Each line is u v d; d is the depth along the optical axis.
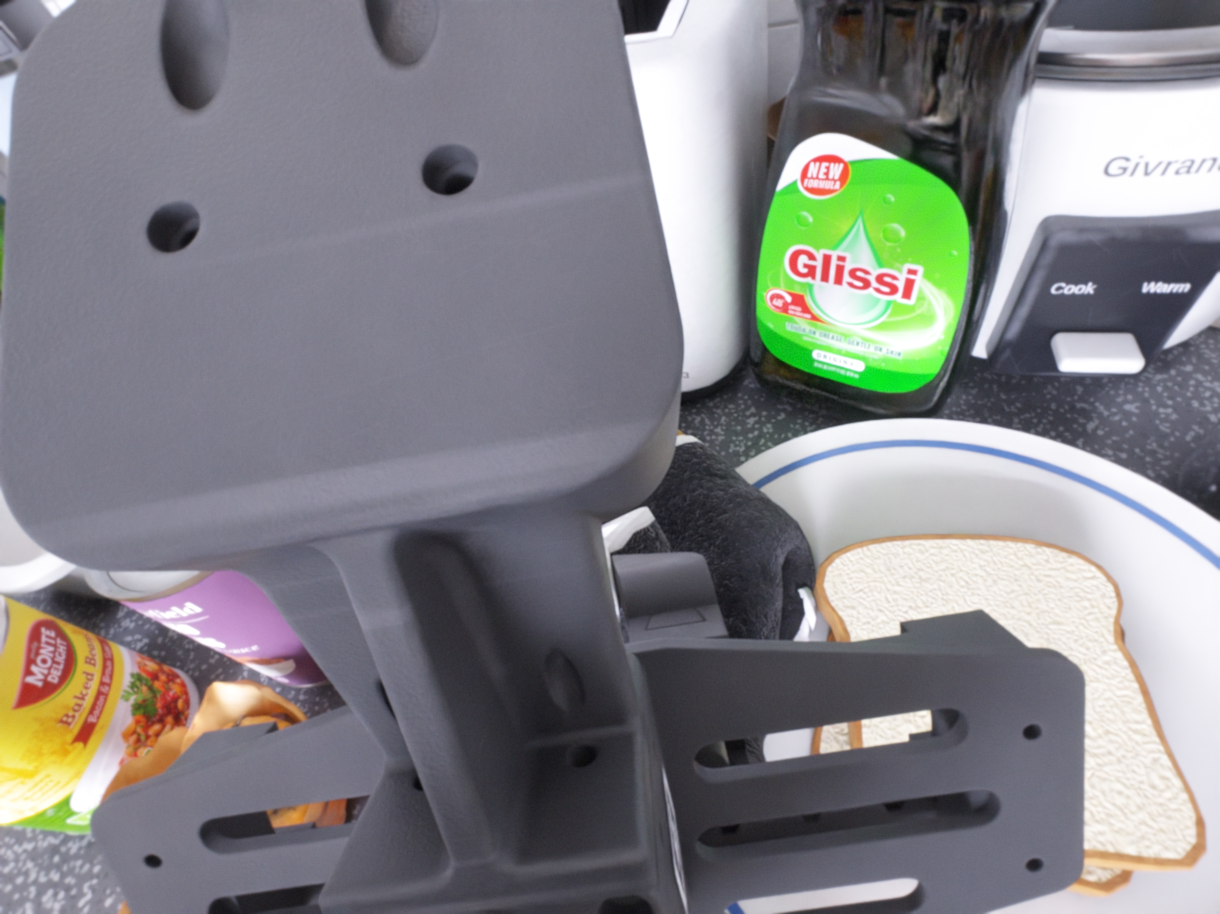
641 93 0.232
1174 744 0.212
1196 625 0.232
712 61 0.236
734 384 0.368
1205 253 0.239
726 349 0.337
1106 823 0.182
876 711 0.084
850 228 0.252
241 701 0.252
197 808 0.089
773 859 0.091
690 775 0.087
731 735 0.085
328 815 0.234
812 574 0.264
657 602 0.123
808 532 0.288
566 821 0.052
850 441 0.304
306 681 0.286
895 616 0.231
